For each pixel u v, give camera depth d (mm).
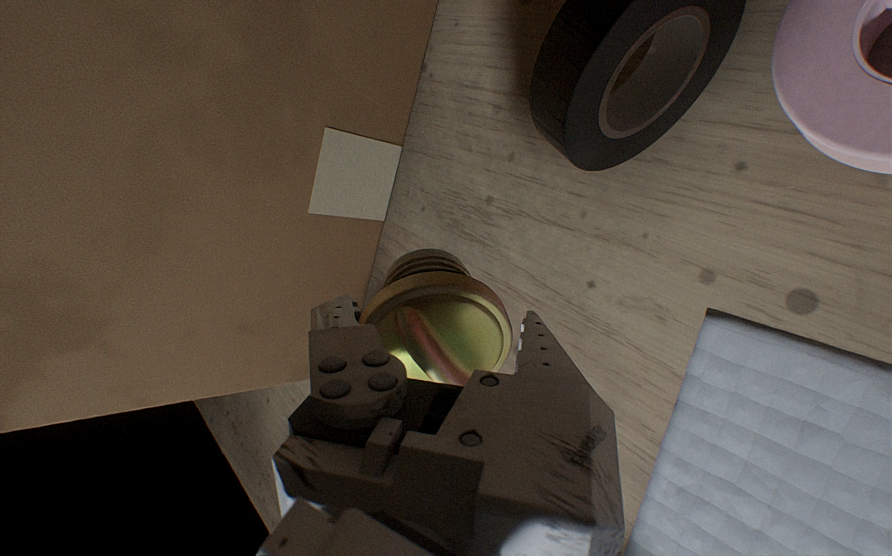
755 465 166
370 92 267
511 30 237
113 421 2204
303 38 232
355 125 269
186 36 200
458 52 263
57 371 218
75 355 220
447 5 268
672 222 185
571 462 85
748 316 167
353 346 117
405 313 143
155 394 253
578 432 93
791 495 159
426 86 281
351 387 100
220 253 246
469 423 95
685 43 159
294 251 274
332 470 90
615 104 177
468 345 156
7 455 1798
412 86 283
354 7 242
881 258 143
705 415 177
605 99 149
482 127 251
